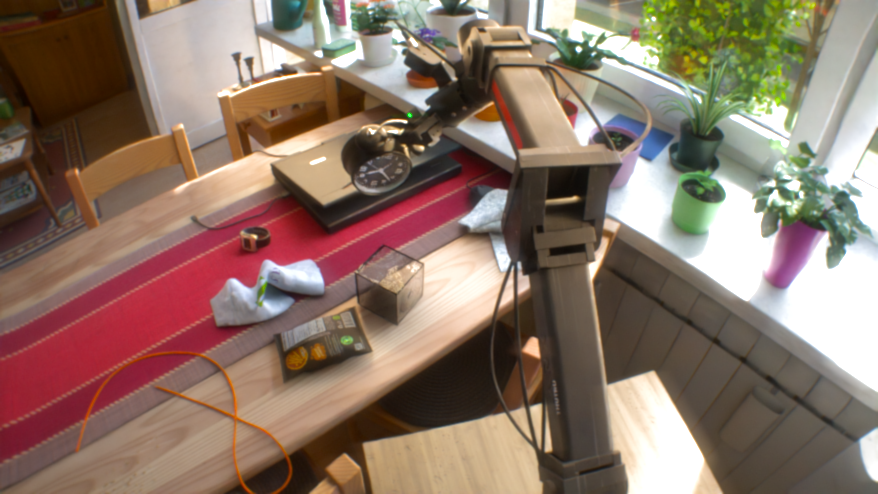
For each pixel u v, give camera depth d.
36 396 0.633
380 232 0.957
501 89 0.519
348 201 0.985
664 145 1.062
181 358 0.722
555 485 0.443
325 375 0.717
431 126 0.719
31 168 1.869
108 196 2.323
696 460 0.570
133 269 0.867
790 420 0.872
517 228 0.467
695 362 1.038
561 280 0.465
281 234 0.950
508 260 0.899
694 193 0.830
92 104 3.247
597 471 0.431
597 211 0.463
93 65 3.071
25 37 2.639
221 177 1.102
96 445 0.587
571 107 1.032
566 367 0.451
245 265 0.884
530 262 0.497
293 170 1.030
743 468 1.028
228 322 0.768
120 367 0.696
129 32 2.063
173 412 0.648
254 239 0.896
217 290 0.836
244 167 1.132
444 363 1.073
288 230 0.959
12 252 1.965
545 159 0.428
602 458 0.435
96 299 0.803
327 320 0.750
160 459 0.588
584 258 0.466
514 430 0.618
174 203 1.028
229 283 0.801
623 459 0.581
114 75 3.241
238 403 0.671
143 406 0.647
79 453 0.573
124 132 2.868
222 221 0.978
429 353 0.753
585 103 0.479
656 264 1.038
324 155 1.076
